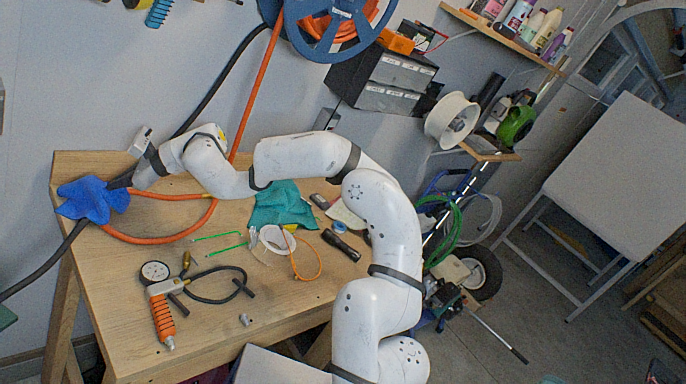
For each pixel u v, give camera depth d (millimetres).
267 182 805
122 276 841
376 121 1660
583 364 3051
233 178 865
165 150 872
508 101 2070
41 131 885
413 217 656
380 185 644
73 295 1097
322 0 910
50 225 1056
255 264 1046
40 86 824
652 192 2972
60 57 812
